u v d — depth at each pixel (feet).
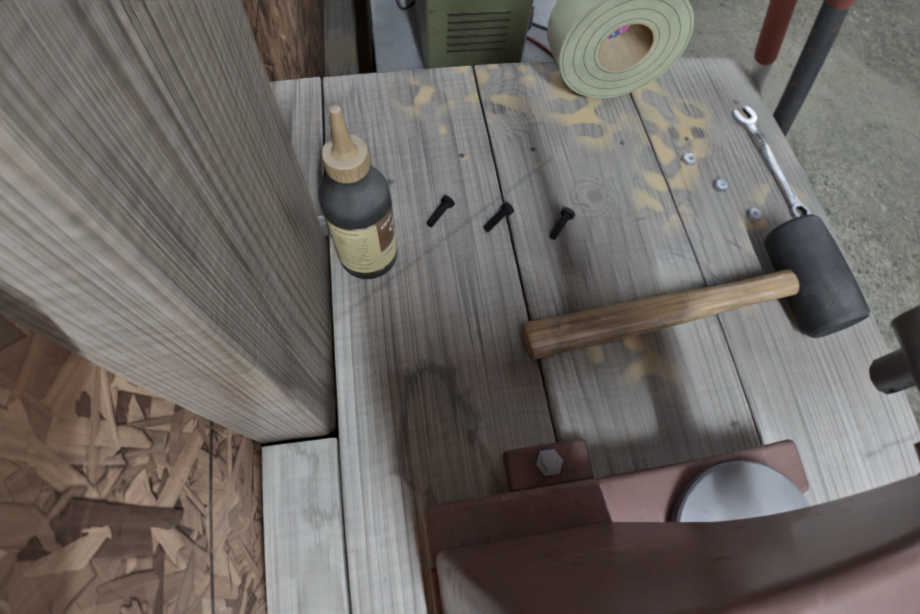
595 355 1.472
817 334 1.438
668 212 1.700
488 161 1.758
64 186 0.349
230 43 0.804
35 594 0.458
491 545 1.011
